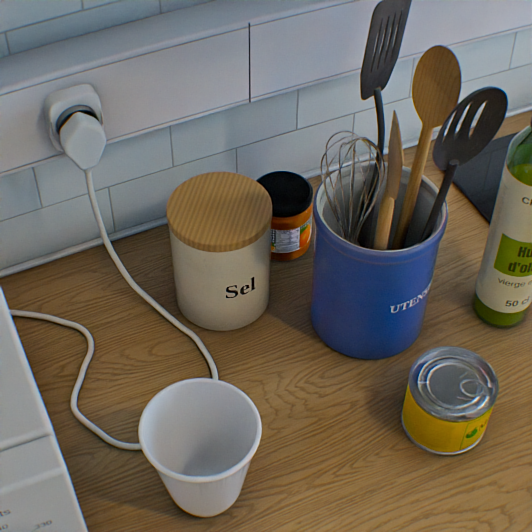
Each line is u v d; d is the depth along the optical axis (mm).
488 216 1091
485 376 873
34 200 989
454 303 1010
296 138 1096
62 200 1007
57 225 1028
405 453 886
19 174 956
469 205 1111
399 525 835
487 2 1000
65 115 845
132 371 951
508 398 927
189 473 856
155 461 746
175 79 896
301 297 1016
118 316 998
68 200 1010
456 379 873
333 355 964
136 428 905
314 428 906
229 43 894
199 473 859
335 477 869
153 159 1023
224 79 922
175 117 929
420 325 961
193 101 925
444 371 879
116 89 874
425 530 831
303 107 1066
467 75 1145
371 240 993
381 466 877
